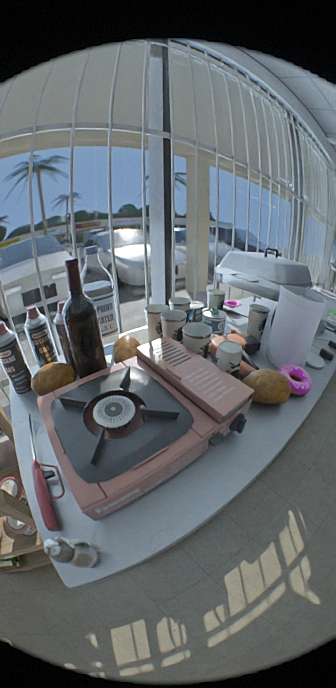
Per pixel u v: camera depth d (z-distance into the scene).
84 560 0.152
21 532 0.389
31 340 0.459
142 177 0.521
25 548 0.383
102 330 0.553
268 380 0.407
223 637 0.241
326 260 1.947
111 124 0.328
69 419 0.328
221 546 0.733
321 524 0.695
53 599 0.384
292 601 0.339
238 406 0.345
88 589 0.498
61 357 0.607
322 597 0.271
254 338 0.604
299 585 0.416
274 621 0.257
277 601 0.374
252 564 0.614
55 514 0.231
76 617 0.321
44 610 0.296
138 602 0.470
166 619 0.382
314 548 0.583
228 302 0.906
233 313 0.870
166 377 0.415
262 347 0.643
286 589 0.424
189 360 0.437
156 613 0.415
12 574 0.426
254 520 0.832
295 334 0.477
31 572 0.489
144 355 0.460
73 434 0.303
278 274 0.567
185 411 0.347
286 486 0.969
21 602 0.280
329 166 1.175
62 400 0.347
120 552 0.203
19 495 0.503
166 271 0.819
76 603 0.404
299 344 0.487
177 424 0.325
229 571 0.604
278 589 0.440
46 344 0.483
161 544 0.218
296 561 0.555
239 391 0.358
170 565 0.661
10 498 0.296
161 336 0.636
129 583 0.564
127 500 0.258
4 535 0.394
